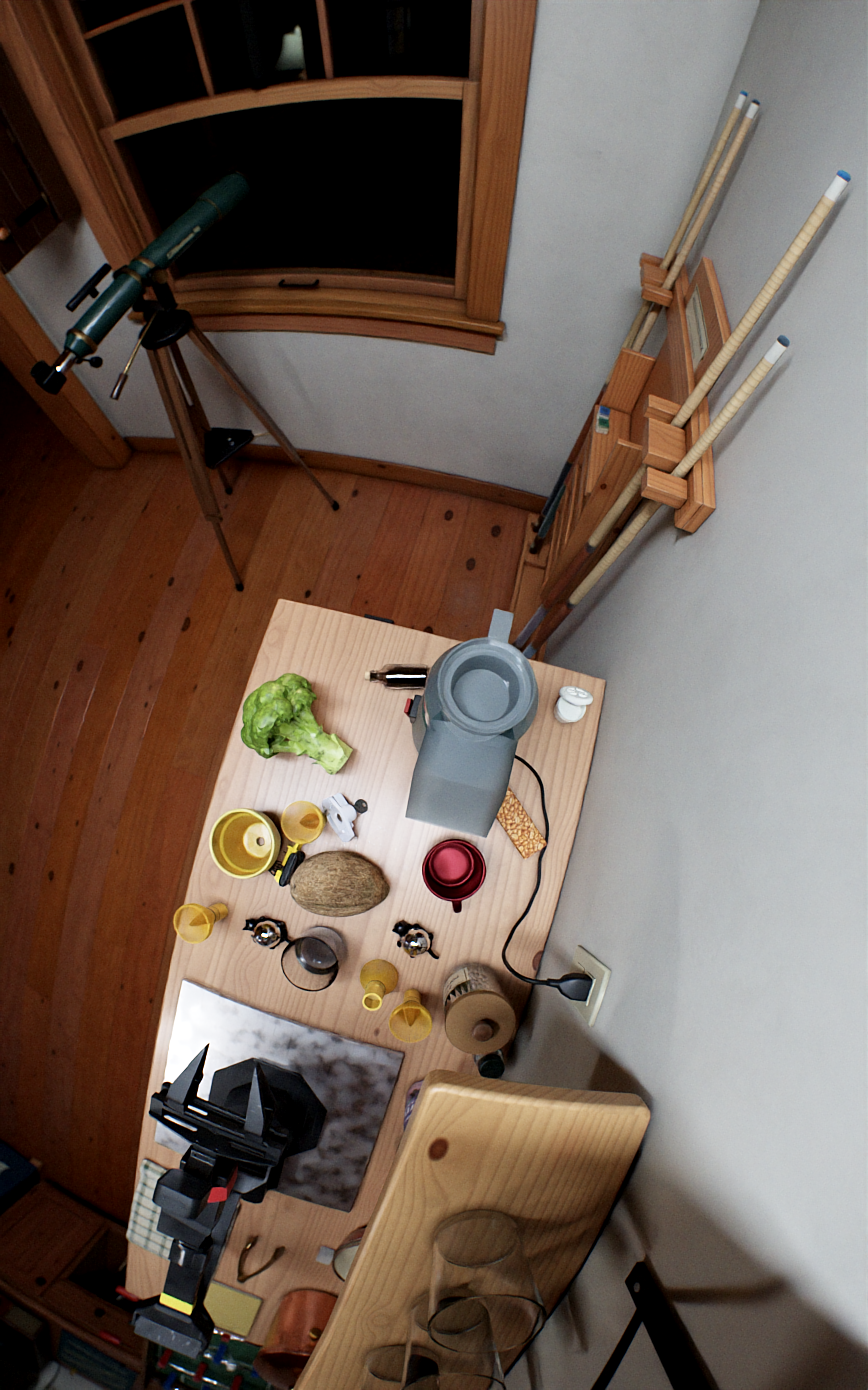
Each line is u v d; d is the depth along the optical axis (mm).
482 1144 260
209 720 1729
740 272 407
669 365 646
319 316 1168
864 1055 134
